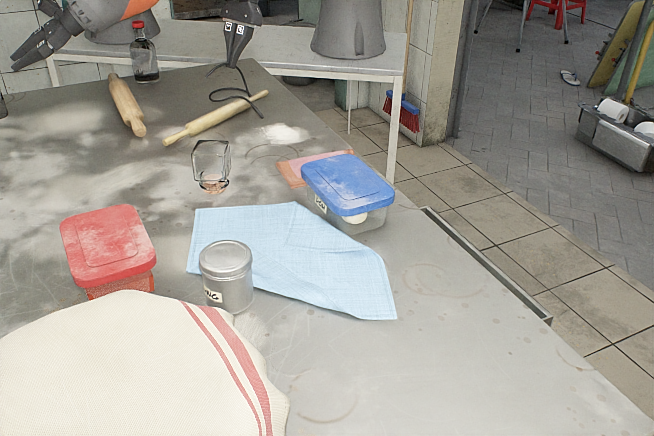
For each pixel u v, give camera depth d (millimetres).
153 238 981
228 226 1010
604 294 2160
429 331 813
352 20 1724
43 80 2635
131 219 908
